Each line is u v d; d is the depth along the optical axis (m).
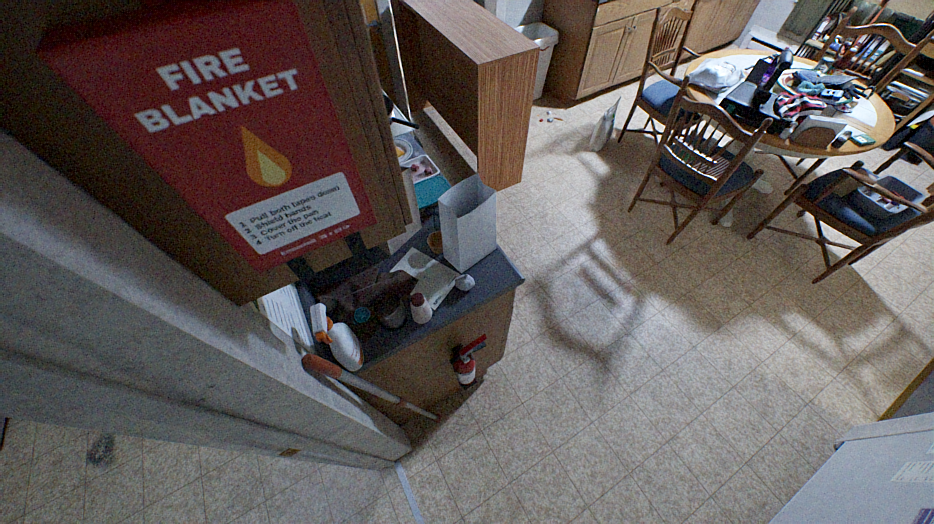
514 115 2.094
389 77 2.622
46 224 0.249
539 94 3.270
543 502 1.479
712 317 1.957
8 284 0.241
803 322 1.926
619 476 1.526
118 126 0.271
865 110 1.829
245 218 0.388
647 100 2.442
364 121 0.425
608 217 2.412
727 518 1.429
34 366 0.288
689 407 1.685
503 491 1.505
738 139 1.549
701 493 1.482
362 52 0.372
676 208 2.447
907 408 1.652
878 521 0.996
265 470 1.569
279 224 0.418
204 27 0.256
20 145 0.251
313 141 0.365
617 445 1.598
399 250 1.160
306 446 0.783
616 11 2.602
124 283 0.302
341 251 0.571
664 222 2.374
